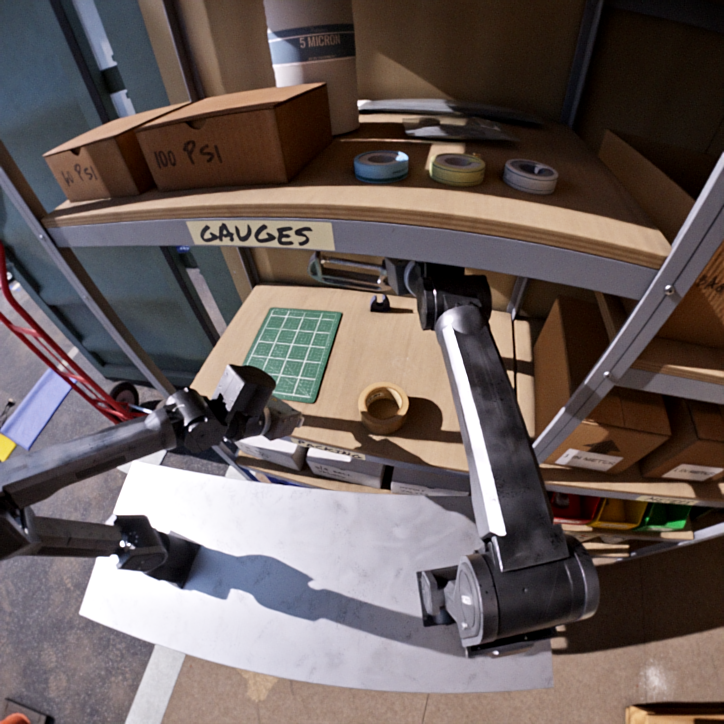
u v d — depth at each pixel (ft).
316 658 1.457
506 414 0.805
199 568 1.766
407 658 1.445
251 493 2.094
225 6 1.505
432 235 0.896
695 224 0.614
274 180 1.006
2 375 6.621
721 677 2.536
